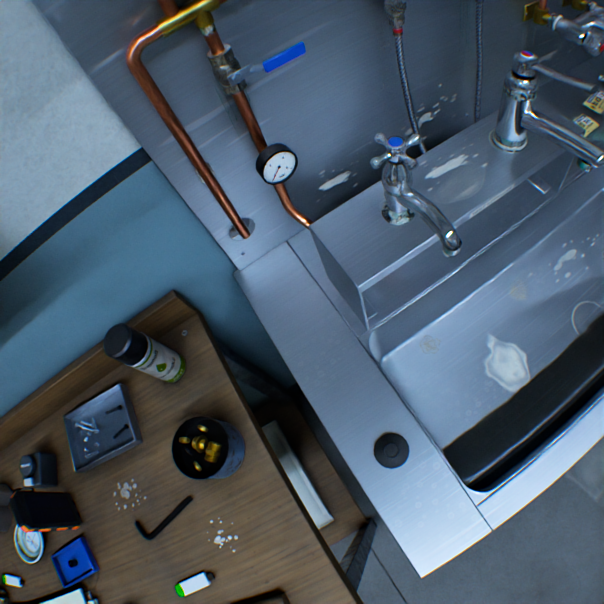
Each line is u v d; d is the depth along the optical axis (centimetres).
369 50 46.7
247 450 59.1
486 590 101.8
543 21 50.4
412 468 49.9
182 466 55.1
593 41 43.6
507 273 73.0
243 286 69.8
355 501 115.0
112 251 53.0
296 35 40.4
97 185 43.8
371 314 60.7
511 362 65.9
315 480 120.0
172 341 71.4
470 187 47.7
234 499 56.3
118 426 66.4
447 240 39.6
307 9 38.1
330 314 63.0
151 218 52.5
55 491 64.5
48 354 61.3
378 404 55.0
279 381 130.6
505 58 59.7
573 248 70.8
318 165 60.2
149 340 58.6
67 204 43.3
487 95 66.2
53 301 53.5
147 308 66.1
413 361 71.4
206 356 68.1
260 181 56.7
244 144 49.9
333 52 44.6
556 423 49.2
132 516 58.9
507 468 48.9
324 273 66.4
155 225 53.8
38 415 69.7
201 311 76.2
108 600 52.9
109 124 38.7
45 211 42.1
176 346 70.7
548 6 52.3
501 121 45.5
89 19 28.1
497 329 69.2
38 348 58.8
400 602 108.1
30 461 61.7
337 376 58.4
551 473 43.9
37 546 59.4
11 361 57.2
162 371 62.3
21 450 70.6
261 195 59.1
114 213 48.4
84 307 58.1
